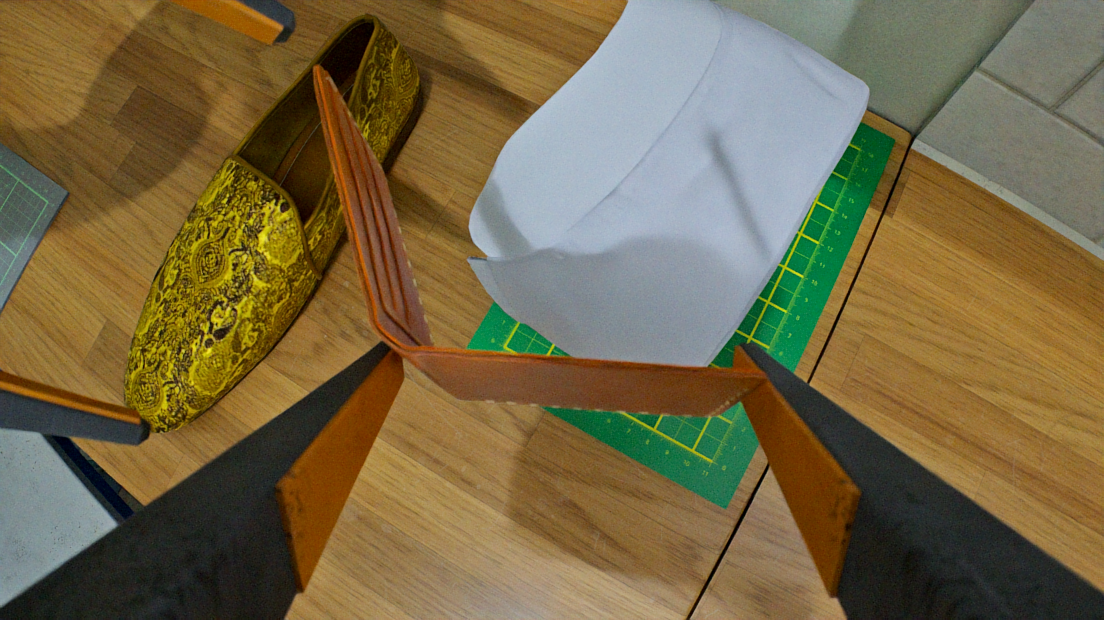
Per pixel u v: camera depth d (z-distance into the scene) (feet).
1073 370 1.219
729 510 1.199
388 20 1.514
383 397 0.432
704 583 1.171
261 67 1.504
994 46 1.015
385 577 1.199
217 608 0.212
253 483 0.265
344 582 1.200
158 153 1.464
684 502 1.207
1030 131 1.125
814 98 0.848
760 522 1.190
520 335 1.295
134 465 1.276
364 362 0.431
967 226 1.310
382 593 1.192
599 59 0.807
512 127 1.419
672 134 0.817
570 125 0.807
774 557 1.172
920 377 1.238
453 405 1.275
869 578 0.252
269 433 0.316
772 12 1.295
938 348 1.250
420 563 1.203
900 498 0.255
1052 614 0.174
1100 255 1.272
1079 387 1.209
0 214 1.449
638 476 1.224
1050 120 1.069
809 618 1.139
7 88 1.571
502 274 0.965
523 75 1.451
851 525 0.273
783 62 0.866
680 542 1.189
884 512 0.249
